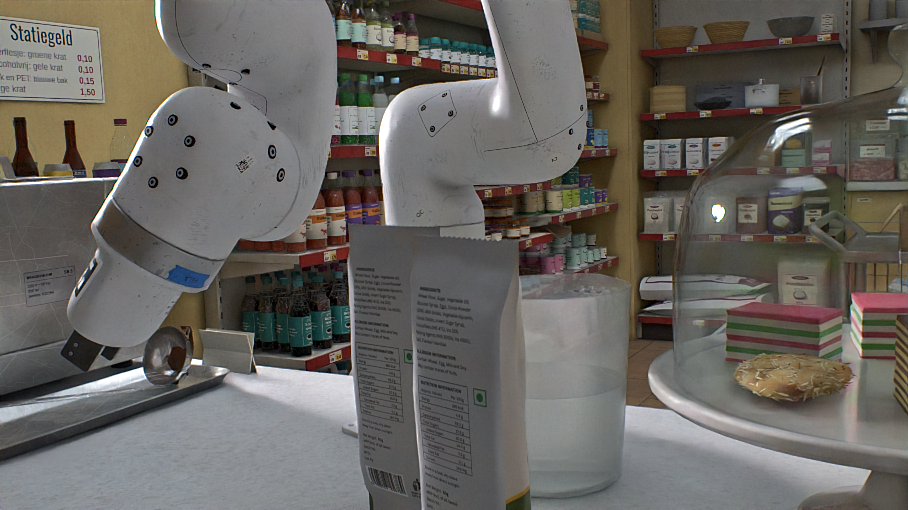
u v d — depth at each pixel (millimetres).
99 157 2526
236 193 517
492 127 641
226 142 503
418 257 467
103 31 2527
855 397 487
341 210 2896
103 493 639
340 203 2896
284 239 2736
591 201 4882
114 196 523
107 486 653
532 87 607
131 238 512
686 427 738
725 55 5237
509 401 424
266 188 534
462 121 657
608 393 600
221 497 623
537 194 4514
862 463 398
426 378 454
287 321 2815
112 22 2553
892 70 4880
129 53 2608
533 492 611
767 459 657
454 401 440
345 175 2986
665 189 5503
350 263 550
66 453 731
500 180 671
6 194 875
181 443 746
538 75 604
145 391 908
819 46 4990
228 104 516
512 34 589
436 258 457
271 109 587
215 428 784
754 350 566
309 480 649
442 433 450
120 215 515
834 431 432
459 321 431
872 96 477
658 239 5156
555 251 4769
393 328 523
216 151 502
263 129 523
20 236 889
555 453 591
